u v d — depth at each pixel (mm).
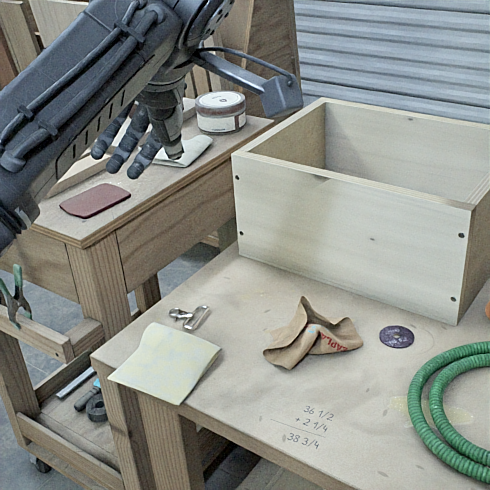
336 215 1030
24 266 1180
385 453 806
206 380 933
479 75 2620
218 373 944
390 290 1038
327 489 800
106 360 983
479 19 2520
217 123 1310
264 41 2061
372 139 1257
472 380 900
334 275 1092
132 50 403
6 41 2525
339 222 1033
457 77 2668
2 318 1128
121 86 404
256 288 1113
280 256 1144
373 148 1265
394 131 1222
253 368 948
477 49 2572
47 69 387
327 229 1054
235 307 1072
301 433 841
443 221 924
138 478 1323
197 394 911
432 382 902
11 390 1521
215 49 482
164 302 1096
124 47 393
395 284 1026
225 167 1283
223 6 439
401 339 977
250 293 1102
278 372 938
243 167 1097
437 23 2613
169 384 924
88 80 392
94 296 1087
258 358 965
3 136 365
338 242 1054
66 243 1038
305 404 883
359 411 866
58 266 1110
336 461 801
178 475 1098
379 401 879
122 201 1108
